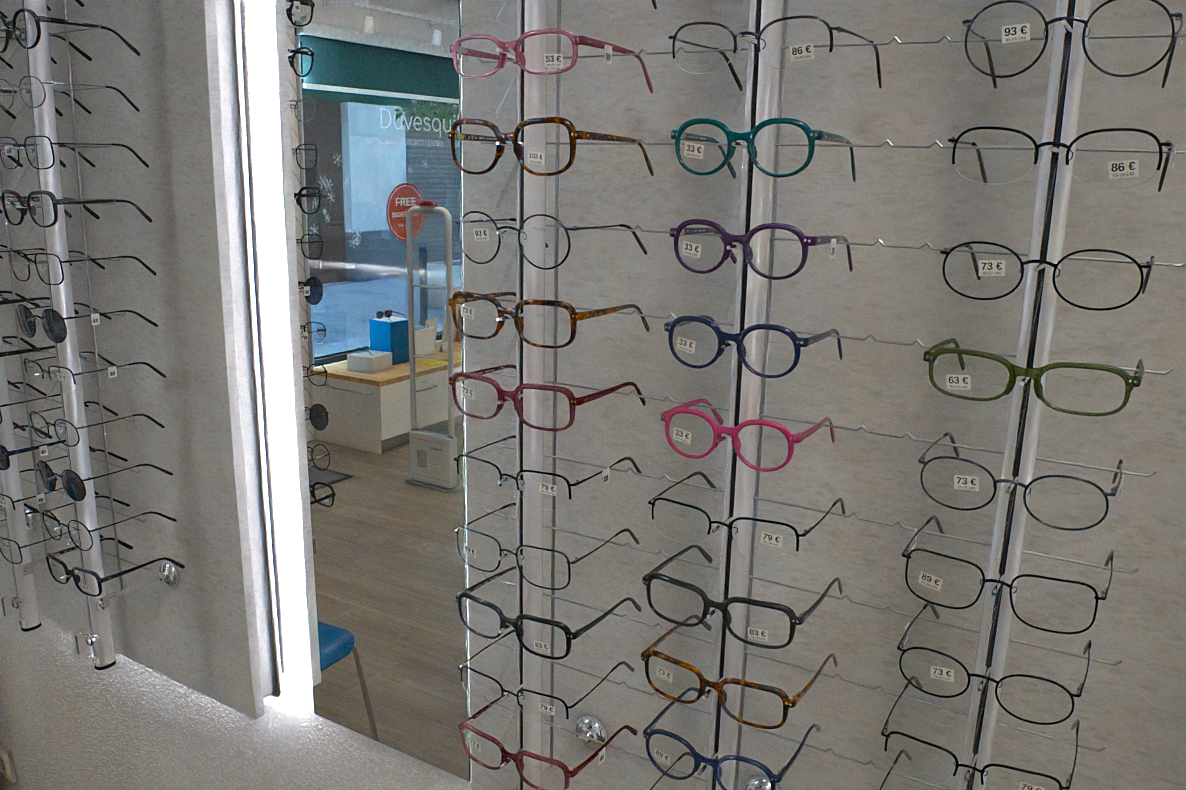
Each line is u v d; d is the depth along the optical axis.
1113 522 0.769
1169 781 0.782
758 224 0.734
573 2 0.935
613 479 1.021
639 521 1.014
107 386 1.500
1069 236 0.745
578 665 1.098
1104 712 0.800
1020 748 0.845
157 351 1.410
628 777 1.092
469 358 1.093
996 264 0.625
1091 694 0.803
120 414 1.496
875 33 0.792
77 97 1.398
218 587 1.446
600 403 1.011
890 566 0.877
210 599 1.464
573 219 0.984
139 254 1.388
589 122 0.952
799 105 0.838
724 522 0.779
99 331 1.483
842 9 0.802
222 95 1.279
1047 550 0.801
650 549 1.014
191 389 1.383
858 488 0.879
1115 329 0.741
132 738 1.865
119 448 1.517
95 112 1.381
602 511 1.037
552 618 0.990
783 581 0.939
